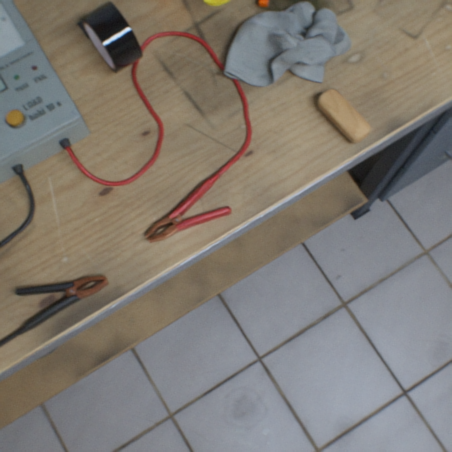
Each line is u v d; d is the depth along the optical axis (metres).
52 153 0.909
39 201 0.907
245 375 1.707
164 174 0.915
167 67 0.962
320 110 0.938
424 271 1.775
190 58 0.966
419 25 0.973
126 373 1.715
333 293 1.763
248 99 0.945
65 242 0.890
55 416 1.689
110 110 0.945
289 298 1.762
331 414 1.675
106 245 0.888
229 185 0.908
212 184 0.897
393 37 0.969
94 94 0.952
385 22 0.976
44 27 0.986
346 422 1.669
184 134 0.931
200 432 1.670
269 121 0.934
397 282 1.768
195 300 1.582
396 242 1.800
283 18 0.954
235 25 0.980
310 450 1.652
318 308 1.753
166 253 0.883
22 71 0.878
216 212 0.875
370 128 0.892
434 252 1.790
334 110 0.899
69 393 1.704
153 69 0.962
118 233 0.892
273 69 0.930
